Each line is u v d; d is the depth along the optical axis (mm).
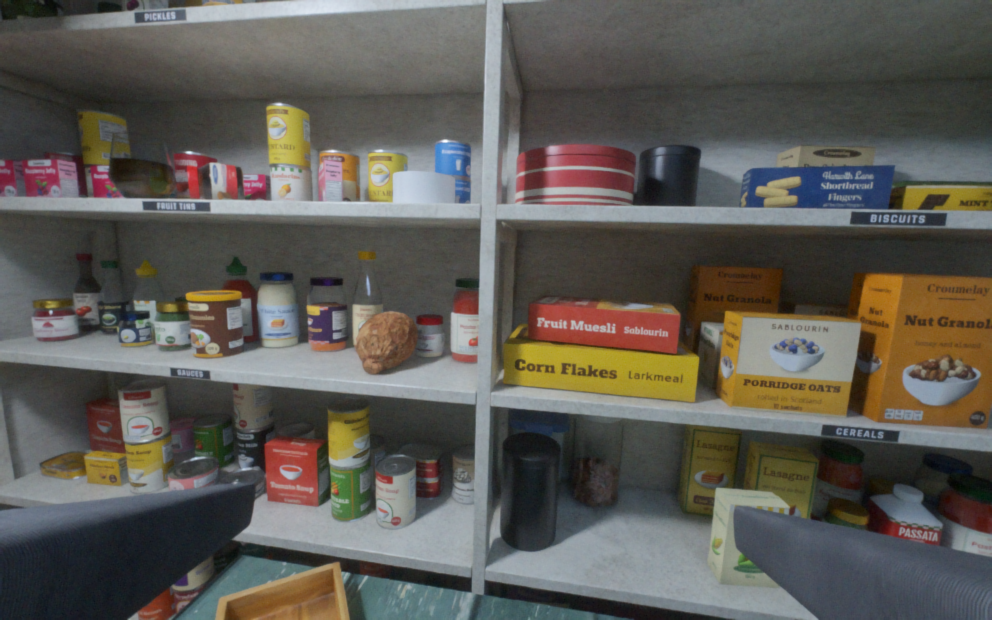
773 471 692
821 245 779
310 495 796
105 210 674
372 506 806
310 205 615
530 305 648
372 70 747
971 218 484
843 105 741
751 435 851
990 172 720
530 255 870
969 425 537
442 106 855
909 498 673
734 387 576
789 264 793
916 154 734
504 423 884
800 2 510
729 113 772
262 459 896
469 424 949
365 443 758
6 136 832
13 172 747
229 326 755
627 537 741
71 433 973
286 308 831
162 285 1028
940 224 489
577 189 602
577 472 842
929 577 50
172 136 964
